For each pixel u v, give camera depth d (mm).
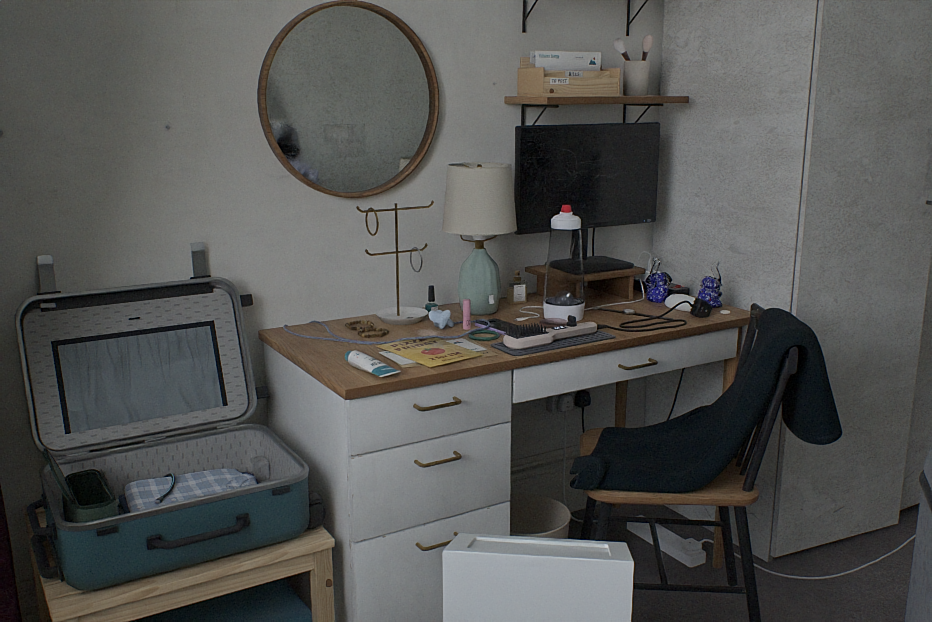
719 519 2559
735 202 2565
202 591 1784
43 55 1914
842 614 2372
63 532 1648
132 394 2037
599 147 2530
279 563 1859
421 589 2028
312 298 2345
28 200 1956
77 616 1653
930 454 1679
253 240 2232
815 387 1947
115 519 1663
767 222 2476
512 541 1685
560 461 2878
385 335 2207
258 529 1819
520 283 2550
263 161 2204
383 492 1923
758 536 2650
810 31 2284
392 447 1921
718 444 2002
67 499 1810
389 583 1980
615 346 2162
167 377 2079
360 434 1865
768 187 2458
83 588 1672
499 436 2053
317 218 2307
